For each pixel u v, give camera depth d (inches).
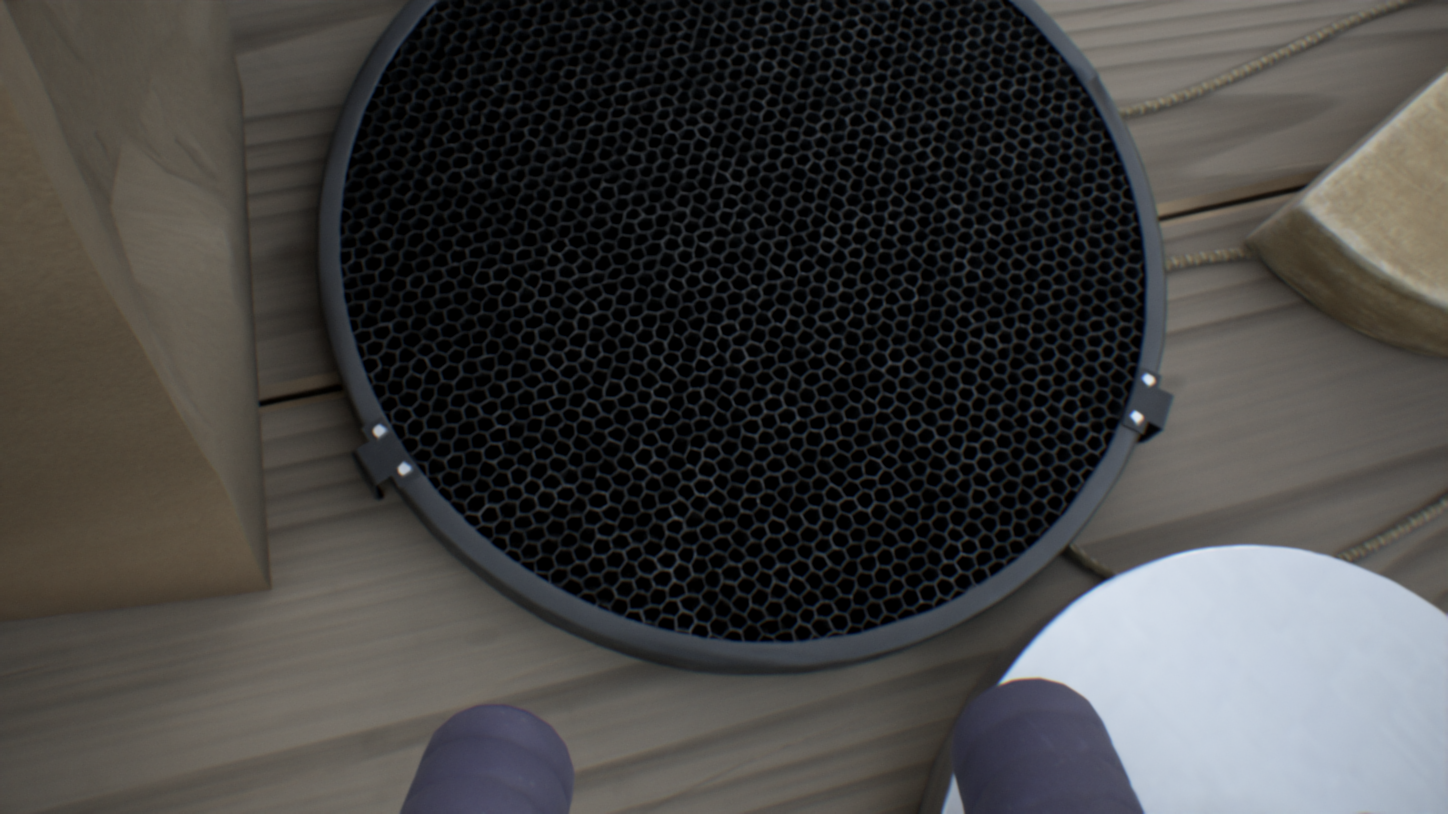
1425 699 10.64
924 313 12.00
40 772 10.06
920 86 12.73
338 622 10.75
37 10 7.59
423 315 11.75
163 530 8.63
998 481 11.51
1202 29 13.89
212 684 10.46
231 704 10.41
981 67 13.02
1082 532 11.66
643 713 10.71
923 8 13.19
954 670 11.09
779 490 11.25
